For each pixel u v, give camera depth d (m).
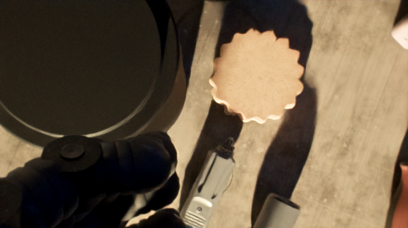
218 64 0.344
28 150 0.351
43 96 0.198
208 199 0.331
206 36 0.356
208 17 0.357
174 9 0.357
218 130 0.354
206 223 0.334
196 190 0.333
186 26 0.356
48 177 0.104
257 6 0.358
